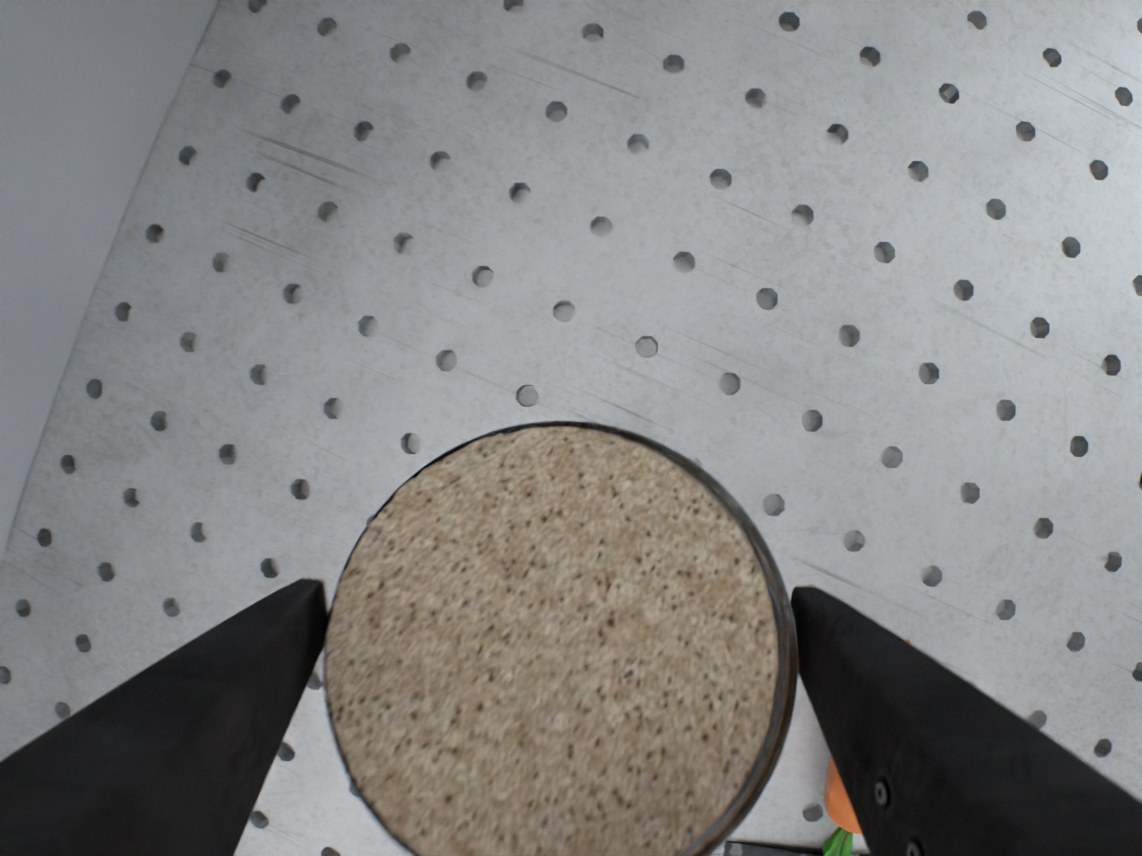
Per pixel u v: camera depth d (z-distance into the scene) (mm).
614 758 93
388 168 378
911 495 367
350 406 385
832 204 364
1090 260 356
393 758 95
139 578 397
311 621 107
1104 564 373
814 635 103
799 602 110
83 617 400
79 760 64
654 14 366
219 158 384
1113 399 358
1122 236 354
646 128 369
